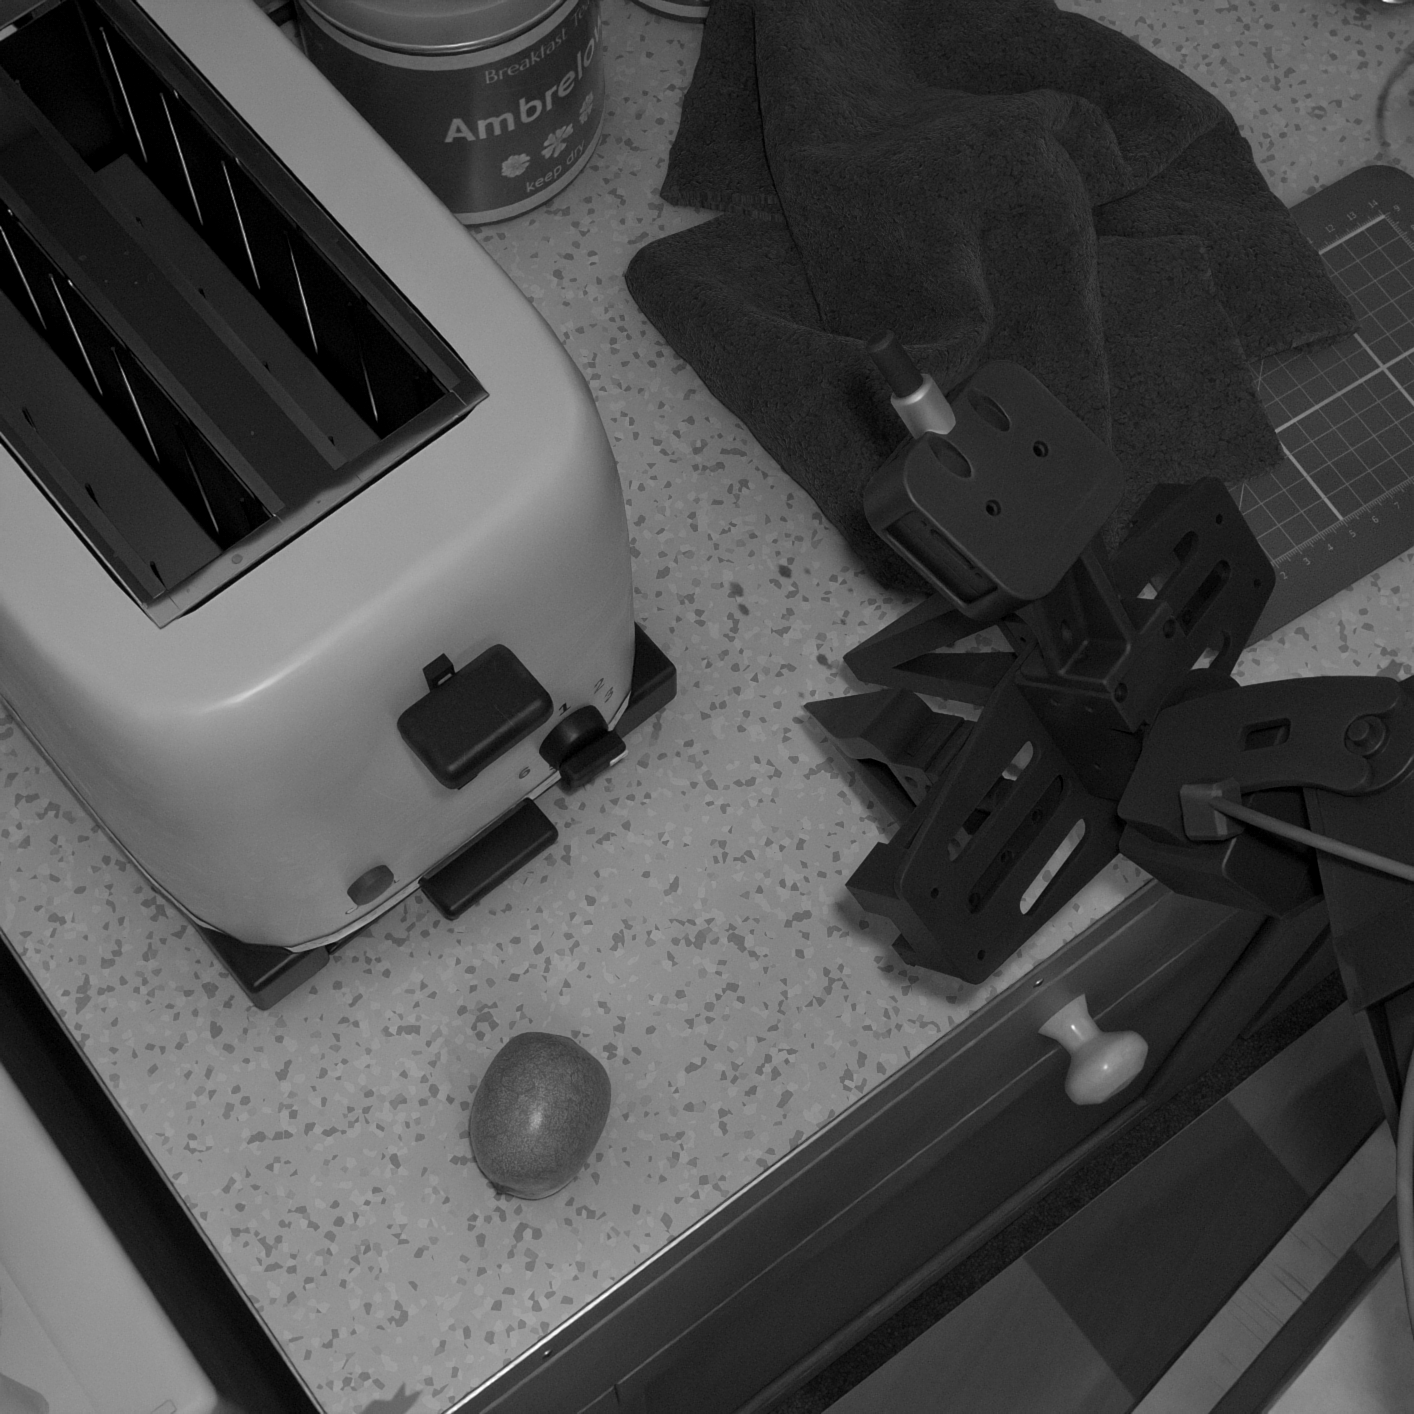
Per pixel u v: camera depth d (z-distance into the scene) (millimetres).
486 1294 762
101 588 639
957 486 575
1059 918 809
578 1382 868
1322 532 860
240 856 688
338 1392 750
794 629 848
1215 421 866
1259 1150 1678
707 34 919
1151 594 854
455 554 646
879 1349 1628
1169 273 865
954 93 888
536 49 828
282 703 634
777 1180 796
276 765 649
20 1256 775
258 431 656
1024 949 805
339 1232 769
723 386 865
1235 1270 1647
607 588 713
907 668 729
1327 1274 1508
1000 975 802
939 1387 1617
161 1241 951
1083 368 852
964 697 721
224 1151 778
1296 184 918
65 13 718
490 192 887
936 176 845
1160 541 656
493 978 800
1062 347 853
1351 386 882
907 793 695
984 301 849
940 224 847
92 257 676
